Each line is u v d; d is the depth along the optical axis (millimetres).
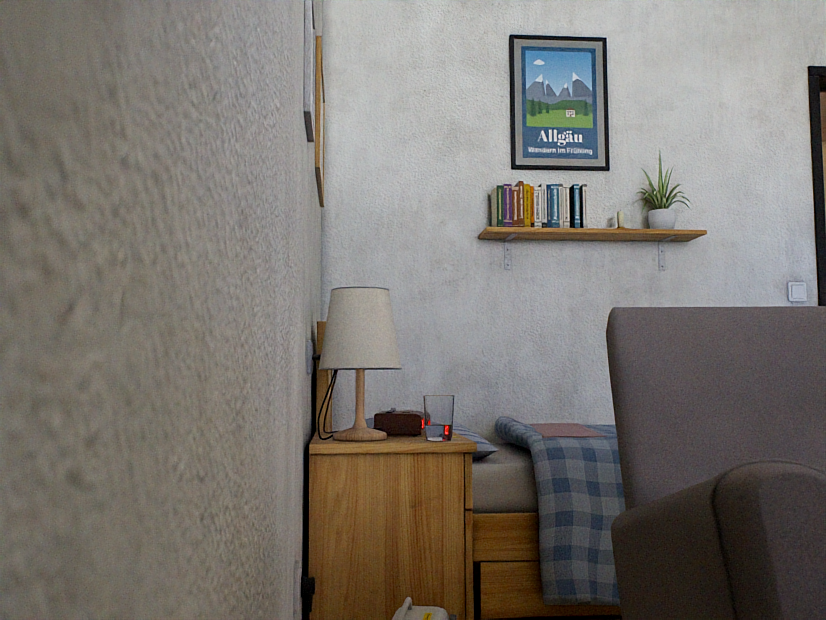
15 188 215
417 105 3413
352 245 3339
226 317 609
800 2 3602
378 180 3371
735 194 3499
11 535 213
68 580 258
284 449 1234
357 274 3331
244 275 720
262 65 873
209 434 533
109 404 303
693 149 3501
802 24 3594
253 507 801
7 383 210
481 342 3351
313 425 2506
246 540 743
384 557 1829
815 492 570
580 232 3241
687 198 3479
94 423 285
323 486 1831
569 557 2237
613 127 3478
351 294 1914
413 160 3391
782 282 3484
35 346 229
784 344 1193
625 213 3450
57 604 248
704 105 3522
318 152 2528
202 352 504
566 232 3238
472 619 1835
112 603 308
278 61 1089
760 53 3565
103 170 294
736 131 3524
